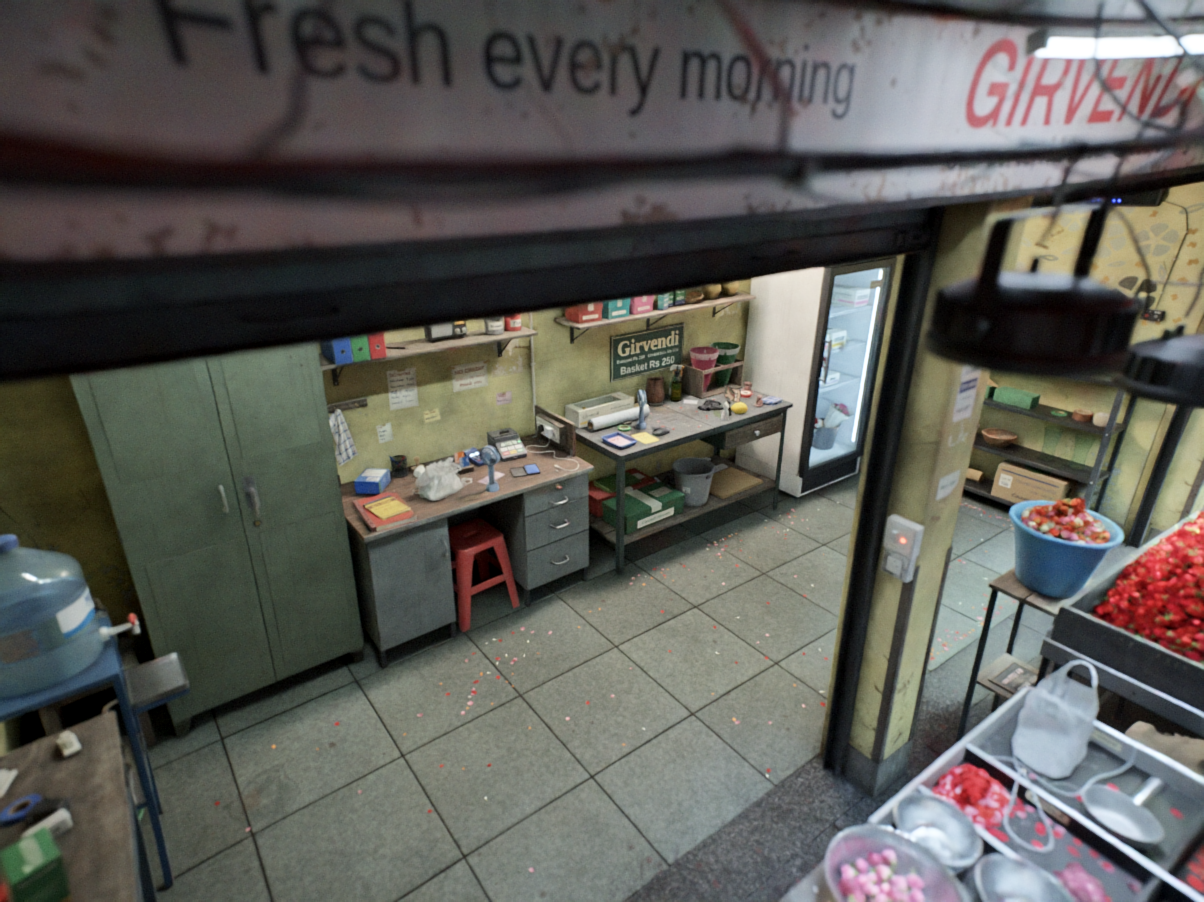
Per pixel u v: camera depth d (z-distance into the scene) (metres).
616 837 2.662
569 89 1.073
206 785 2.891
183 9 0.786
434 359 3.730
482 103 1.001
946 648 3.653
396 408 3.689
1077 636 2.408
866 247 1.933
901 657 2.583
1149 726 2.911
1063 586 2.663
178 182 0.358
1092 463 4.654
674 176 0.541
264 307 1.077
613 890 2.483
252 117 0.846
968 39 1.615
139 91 0.783
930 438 2.264
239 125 0.840
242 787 2.877
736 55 1.242
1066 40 1.379
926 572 2.492
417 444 3.829
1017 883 1.665
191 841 2.681
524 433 4.235
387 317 1.193
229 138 0.839
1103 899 1.676
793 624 3.810
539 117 1.058
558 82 1.059
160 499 2.732
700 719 3.188
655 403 4.600
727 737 3.096
